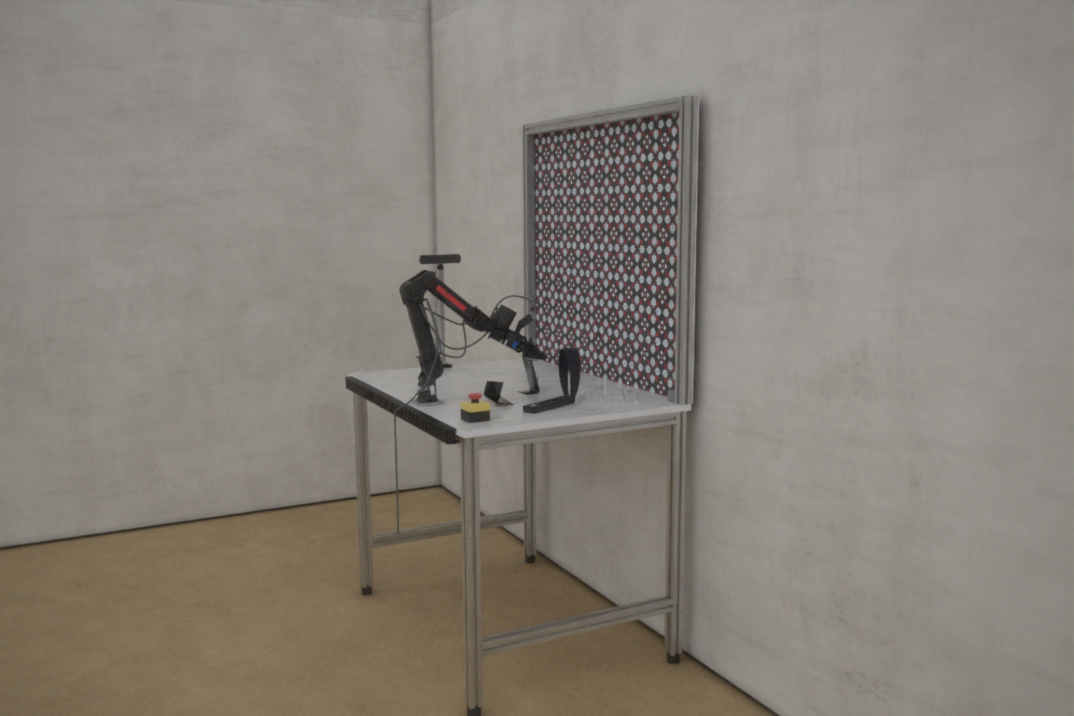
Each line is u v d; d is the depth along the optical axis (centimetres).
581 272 365.1
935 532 230.1
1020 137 202.3
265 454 485.2
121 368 448.7
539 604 372.3
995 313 210.9
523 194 394.3
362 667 321.5
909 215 229.8
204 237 457.4
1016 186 204.0
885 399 240.9
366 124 485.5
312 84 470.5
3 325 424.1
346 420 502.2
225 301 465.9
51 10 415.8
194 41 443.6
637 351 334.9
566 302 377.3
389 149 492.7
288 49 463.1
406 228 502.7
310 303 485.0
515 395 324.9
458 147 473.1
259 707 295.9
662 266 317.5
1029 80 199.5
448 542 442.6
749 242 282.8
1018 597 211.2
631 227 332.1
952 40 215.3
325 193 480.8
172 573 406.3
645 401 313.5
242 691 305.9
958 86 214.9
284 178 470.7
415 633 347.2
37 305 429.1
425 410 301.2
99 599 379.4
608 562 372.0
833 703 266.1
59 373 437.0
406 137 495.9
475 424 281.0
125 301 445.5
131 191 440.2
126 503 458.0
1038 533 205.6
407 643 339.2
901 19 227.5
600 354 357.3
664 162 311.9
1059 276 196.9
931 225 224.3
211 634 347.3
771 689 289.6
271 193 468.8
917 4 223.0
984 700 221.3
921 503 233.2
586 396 322.4
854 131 243.2
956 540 224.8
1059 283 197.0
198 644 339.3
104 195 435.3
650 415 303.5
